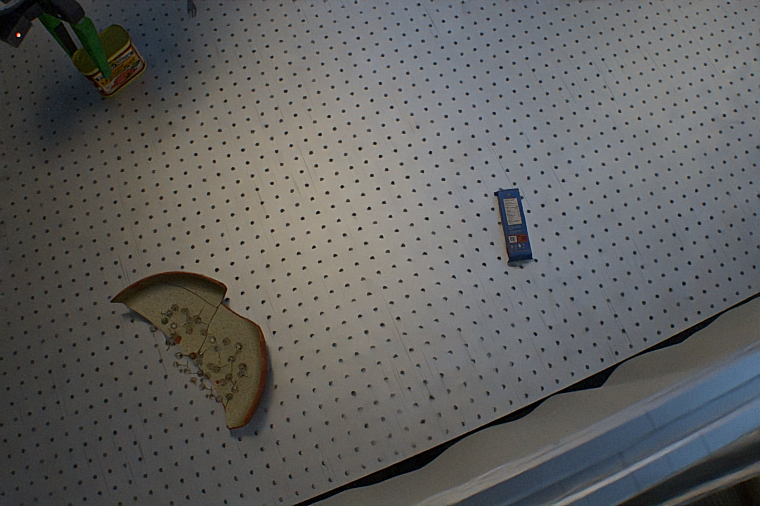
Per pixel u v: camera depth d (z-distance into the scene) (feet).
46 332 2.906
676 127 3.165
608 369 5.414
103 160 3.171
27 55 3.388
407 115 3.206
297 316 2.910
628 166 3.103
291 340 2.878
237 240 3.025
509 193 2.987
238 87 3.278
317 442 2.741
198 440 2.749
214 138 3.191
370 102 3.233
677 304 2.915
